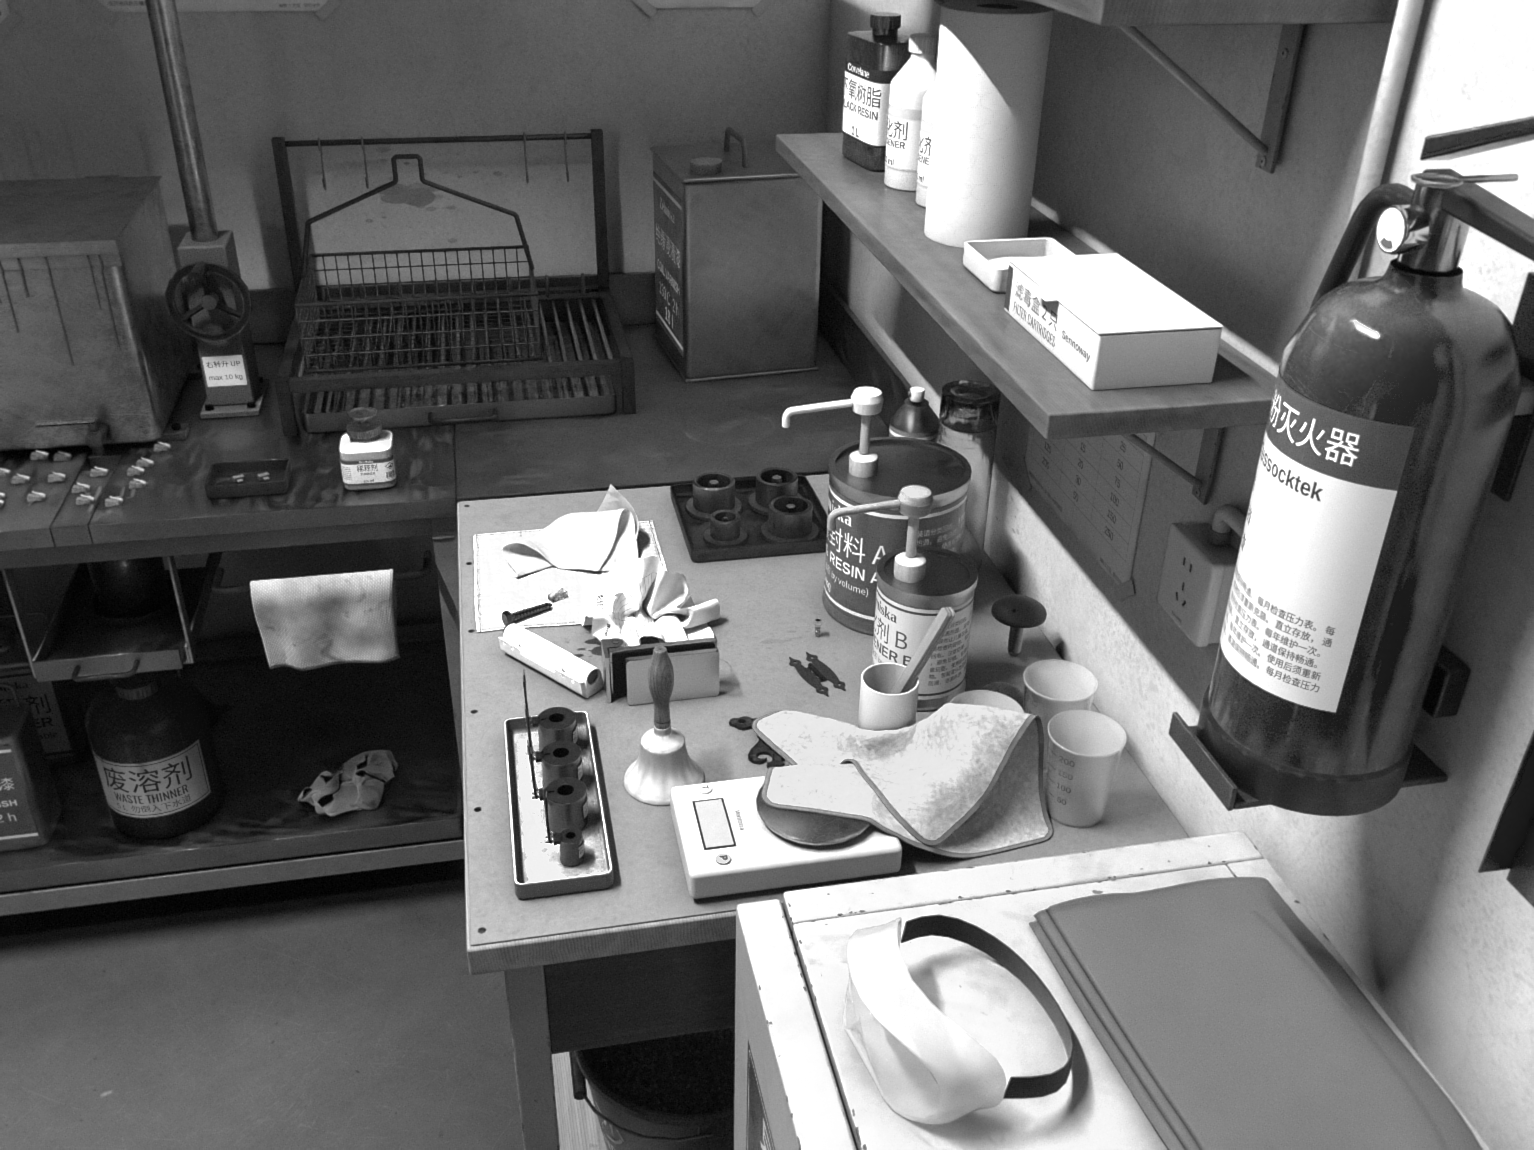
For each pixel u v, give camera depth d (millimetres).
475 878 1255
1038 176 1564
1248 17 913
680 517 1849
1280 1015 977
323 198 2365
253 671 2677
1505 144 730
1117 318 1084
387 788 2371
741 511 1901
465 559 1776
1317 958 1023
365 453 1915
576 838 1258
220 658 2710
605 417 2190
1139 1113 935
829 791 1293
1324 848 1115
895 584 1442
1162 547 1346
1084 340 1082
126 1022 2108
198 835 2255
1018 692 1428
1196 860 1161
